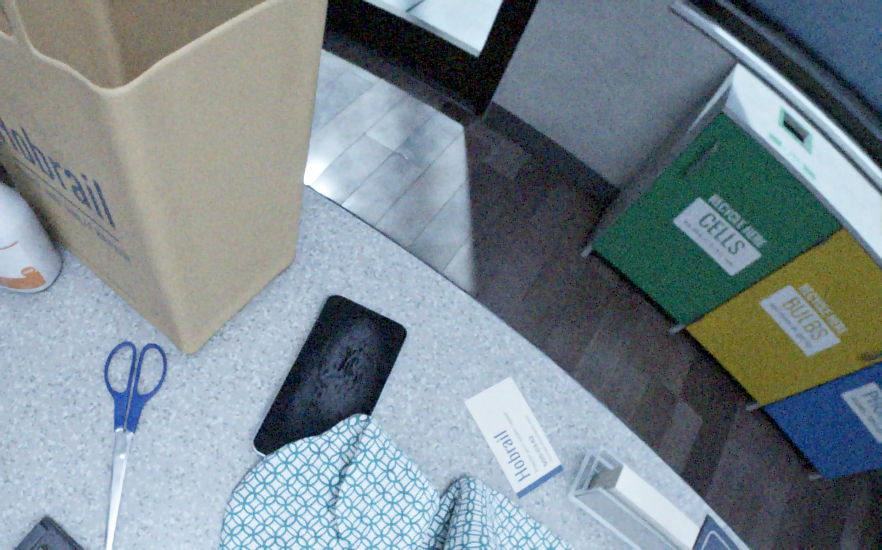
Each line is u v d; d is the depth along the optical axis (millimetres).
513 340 404
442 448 382
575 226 1506
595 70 1159
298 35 196
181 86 174
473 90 1566
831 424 1095
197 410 387
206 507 371
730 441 1341
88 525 368
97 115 172
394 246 422
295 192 320
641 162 1293
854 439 1050
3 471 376
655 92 1078
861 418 990
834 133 760
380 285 413
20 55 172
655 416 1356
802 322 986
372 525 347
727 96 788
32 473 376
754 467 1322
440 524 361
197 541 366
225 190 258
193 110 190
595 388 1373
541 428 387
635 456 382
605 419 389
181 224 251
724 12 792
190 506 371
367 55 1676
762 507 1291
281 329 403
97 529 367
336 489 358
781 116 782
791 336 1043
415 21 1475
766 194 846
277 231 349
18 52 171
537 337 1405
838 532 1267
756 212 899
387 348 391
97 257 360
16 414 386
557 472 378
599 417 390
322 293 410
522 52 1275
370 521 346
